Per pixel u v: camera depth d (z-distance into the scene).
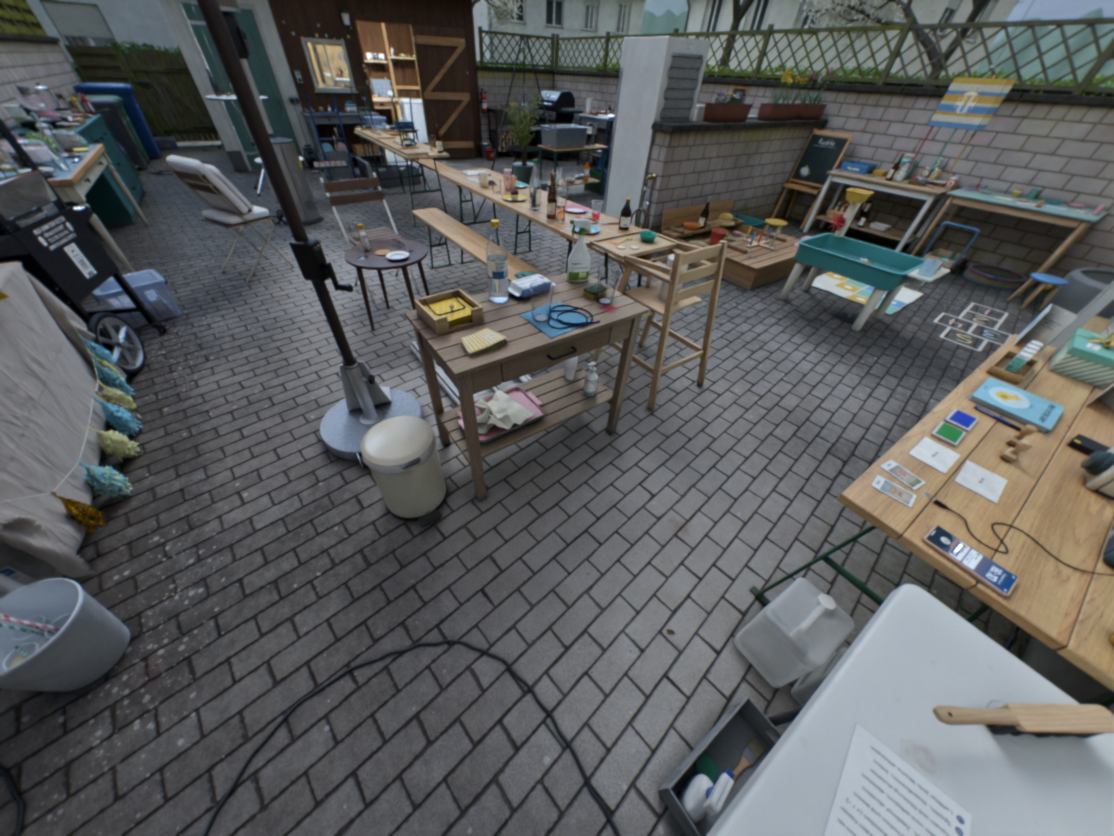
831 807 0.536
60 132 3.726
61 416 1.623
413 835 0.995
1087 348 1.296
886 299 3.184
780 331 3.071
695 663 1.311
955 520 0.878
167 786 1.044
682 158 3.933
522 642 1.339
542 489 1.829
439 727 1.159
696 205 4.294
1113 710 0.944
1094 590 0.766
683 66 3.602
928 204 4.062
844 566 1.596
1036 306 3.619
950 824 0.527
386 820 1.013
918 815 0.532
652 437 2.119
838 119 4.791
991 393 1.221
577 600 1.455
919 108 4.210
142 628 1.328
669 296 1.904
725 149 4.202
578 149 5.532
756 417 2.277
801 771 0.563
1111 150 3.378
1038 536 0.854
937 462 1.009
